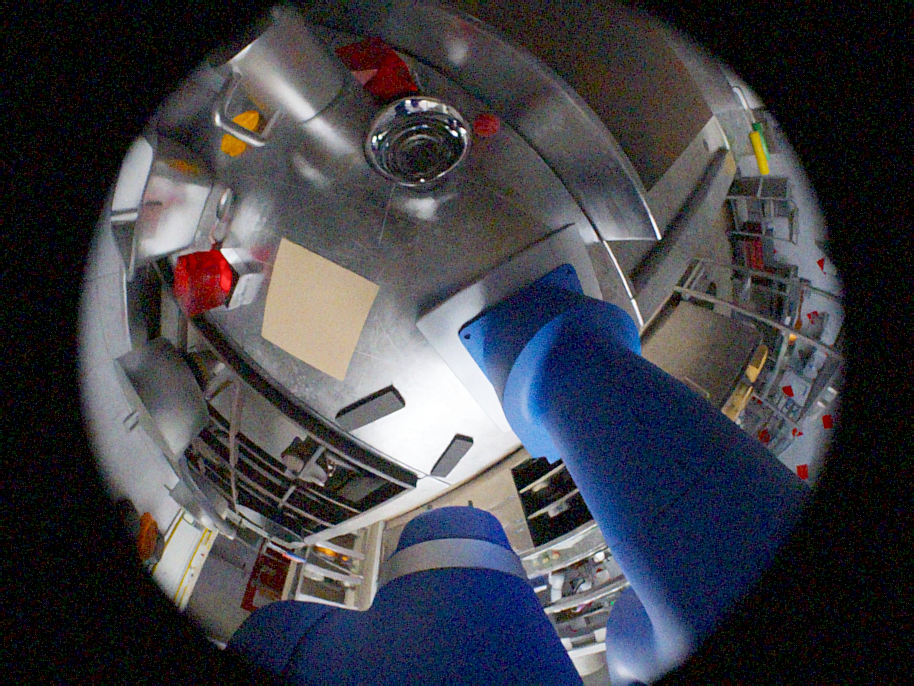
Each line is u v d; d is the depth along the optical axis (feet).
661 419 0.171
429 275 0.589
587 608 4.566
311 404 0.727
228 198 0.344
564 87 0.201
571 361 0.351
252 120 0.229
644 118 0.346
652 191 0.572
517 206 0.527
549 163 0.472
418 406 0.774
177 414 0.377
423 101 0.260
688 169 0.489
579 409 0.283
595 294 0.609
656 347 3.666
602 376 0.280
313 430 0.727
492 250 0.577
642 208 0.337
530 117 0.344
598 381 0.279
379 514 1.167
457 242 0.558
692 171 0.489
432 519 0.338
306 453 0.956
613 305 0.363
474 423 0.839
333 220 0.484
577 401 0.294
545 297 0.458
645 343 4.216
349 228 0.502
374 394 0.733
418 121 0.314
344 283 0.561
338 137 0.372
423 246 0.553
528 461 4.903
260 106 0.166
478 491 5.024
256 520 1.065
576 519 3.622
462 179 0.483
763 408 2.836
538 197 0.518
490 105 0.377
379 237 0.526
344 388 0.711
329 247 0.515
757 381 3.038
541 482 4.128
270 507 1.031
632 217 0.390
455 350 0.638
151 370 0.270
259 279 0.506
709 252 3.490
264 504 1.012
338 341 0.631
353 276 0.557
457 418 0.818
